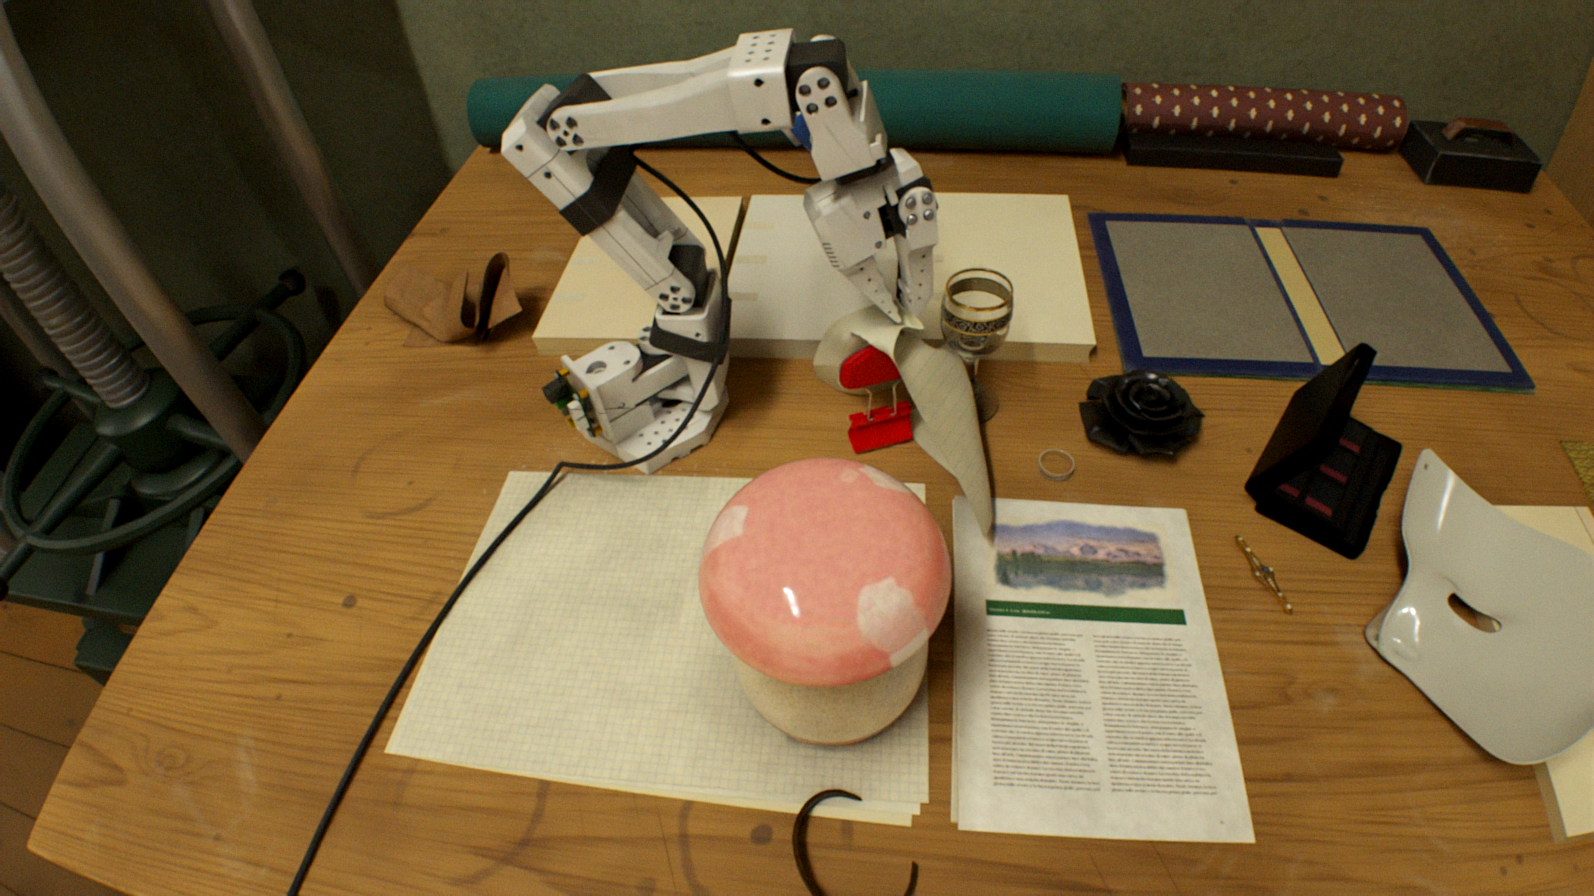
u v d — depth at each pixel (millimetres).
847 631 323
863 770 412
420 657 476
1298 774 391
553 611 490
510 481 564
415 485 570
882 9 832
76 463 1129
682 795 411
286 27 906
